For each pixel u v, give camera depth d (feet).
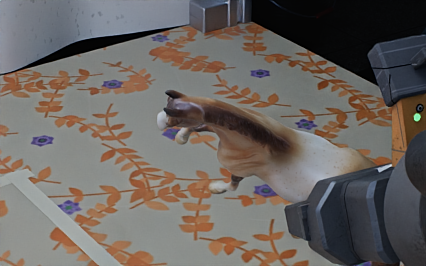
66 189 3.321
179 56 4.264
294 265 2.958
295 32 10.605
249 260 2.979
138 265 2.953
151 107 3.847
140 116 3.781
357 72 10.106
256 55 4.278
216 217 3.182
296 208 2.252
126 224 3.143
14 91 3.964
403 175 1.856
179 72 4.124
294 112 3.818
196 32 4.495
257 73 4.120
